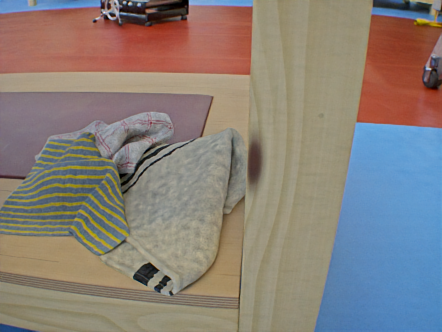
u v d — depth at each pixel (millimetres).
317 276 314
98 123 583
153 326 379
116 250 391
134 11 2454
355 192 860
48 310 385
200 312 363
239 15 2834
